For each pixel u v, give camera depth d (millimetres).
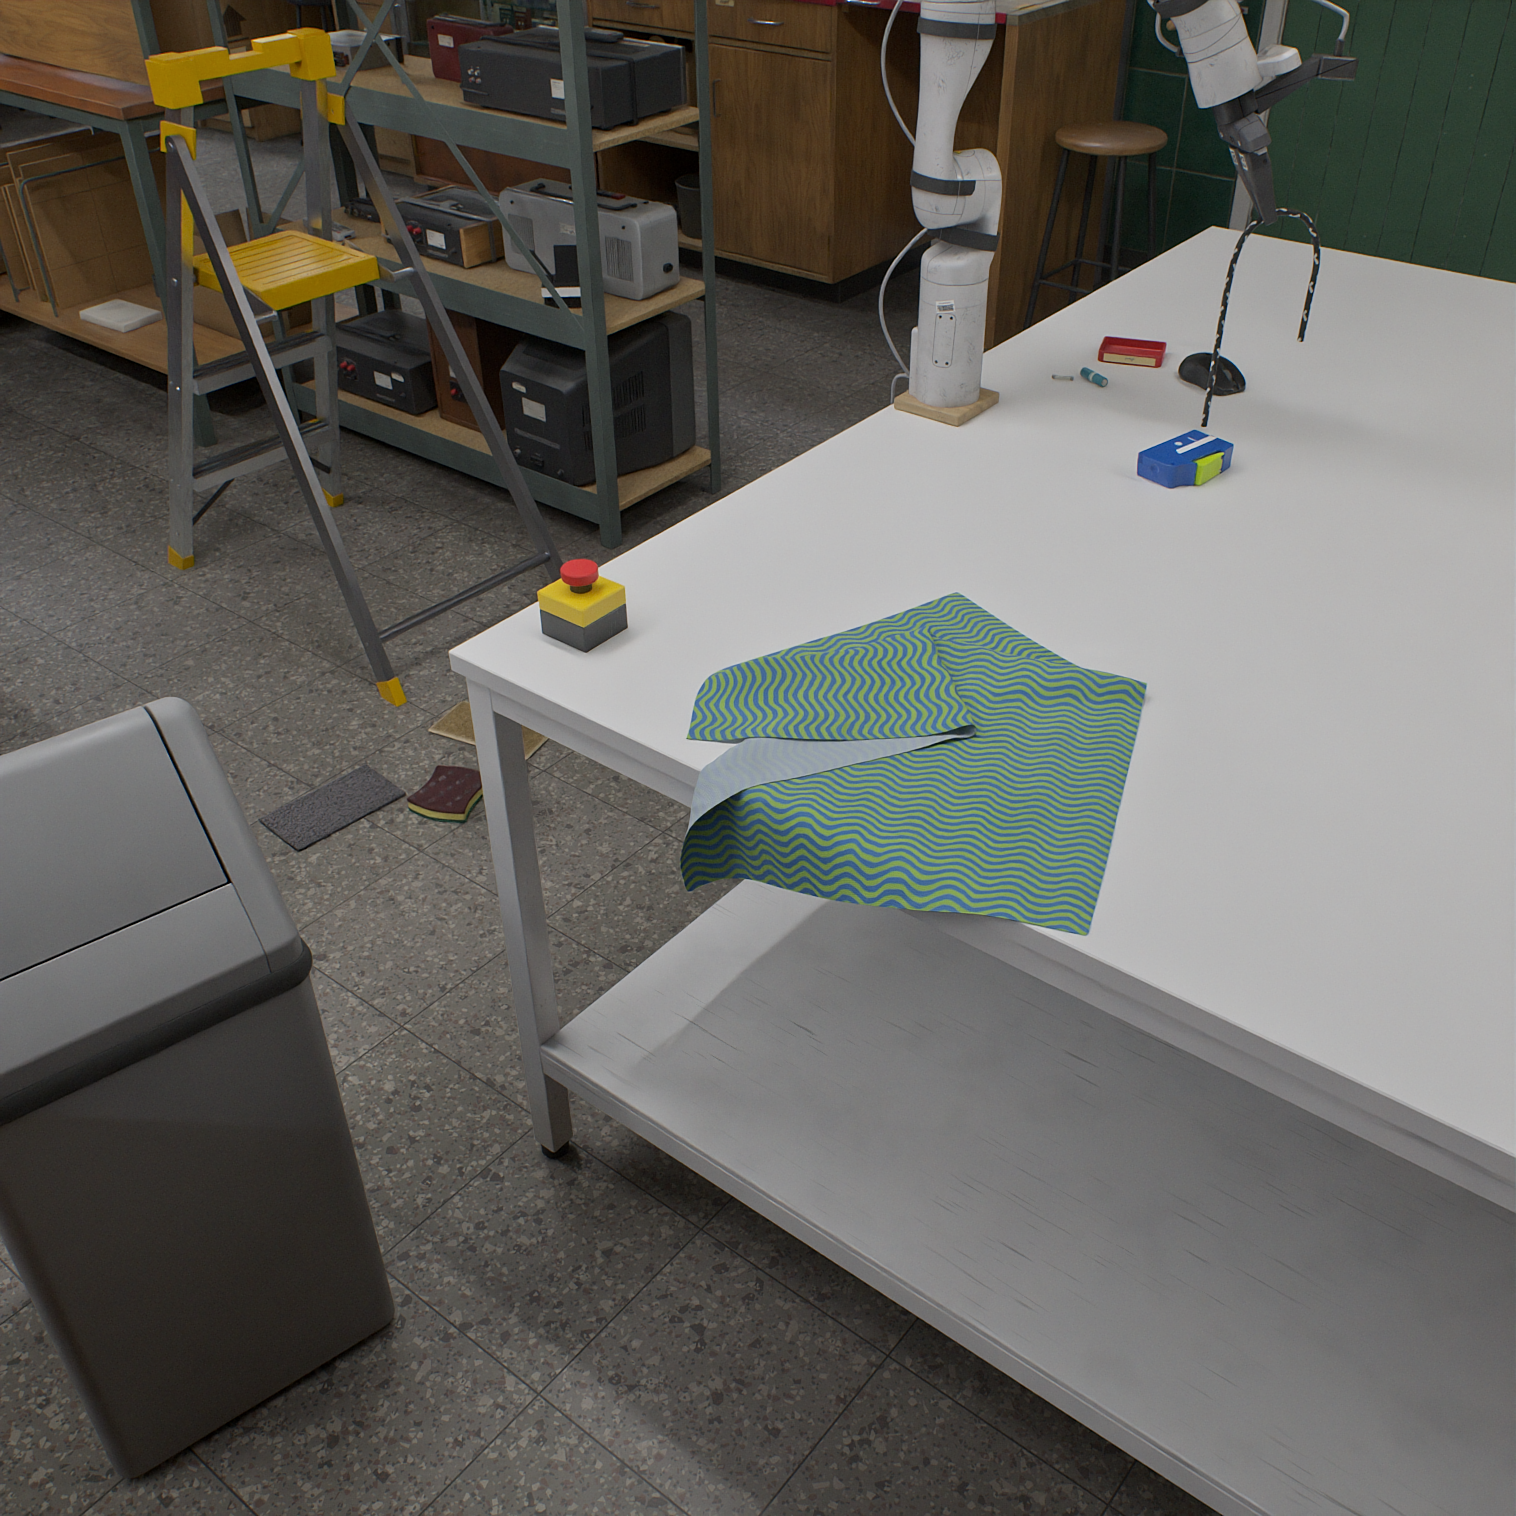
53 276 4334
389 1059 2259
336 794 2782
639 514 3703
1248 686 1566
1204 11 1675
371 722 2983
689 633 1663
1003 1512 1696
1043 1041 1961
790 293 4994
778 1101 1884
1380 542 1817
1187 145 4667
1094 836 1366
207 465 3390
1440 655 1610
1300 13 4292
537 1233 2005
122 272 4491
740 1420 1788
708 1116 1865
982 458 2021
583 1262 1968
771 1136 1839
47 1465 1752
